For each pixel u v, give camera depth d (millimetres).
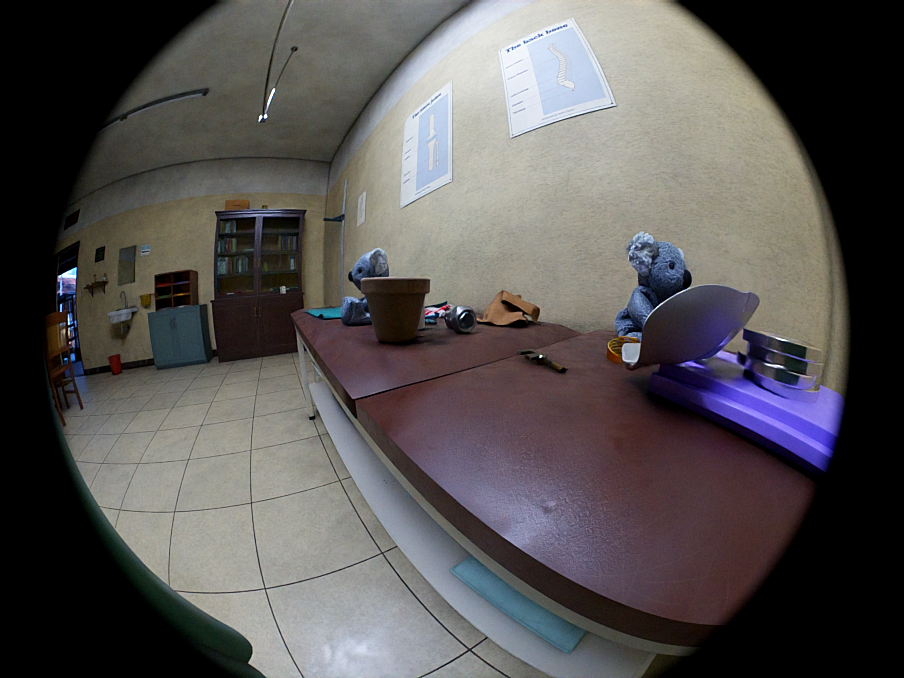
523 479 108
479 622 214
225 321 2161
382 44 966
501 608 235
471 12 577
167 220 1565
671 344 118
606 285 565
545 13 332
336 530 592
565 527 77
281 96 1281
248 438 989
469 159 881
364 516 676
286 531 530
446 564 350
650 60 205
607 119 426
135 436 547
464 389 196
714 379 106
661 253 280
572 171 570
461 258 1003
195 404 1168
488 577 288
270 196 2553
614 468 91
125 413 650
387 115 1437
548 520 83
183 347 1843
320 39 733
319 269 3262
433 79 963
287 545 476
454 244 1027
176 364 1798
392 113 1372
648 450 95
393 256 1483
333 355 362
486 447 134
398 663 178
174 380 1454
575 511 82
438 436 154
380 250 553
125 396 826
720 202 262
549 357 287
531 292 763
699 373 121
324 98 1537
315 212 3043
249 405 1344
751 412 64
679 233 379
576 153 541
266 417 1237
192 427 908
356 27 711
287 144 2197
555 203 640
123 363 1275
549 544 73
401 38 924
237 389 1559
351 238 2153
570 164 568
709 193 280
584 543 67
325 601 325
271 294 2498
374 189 1661
